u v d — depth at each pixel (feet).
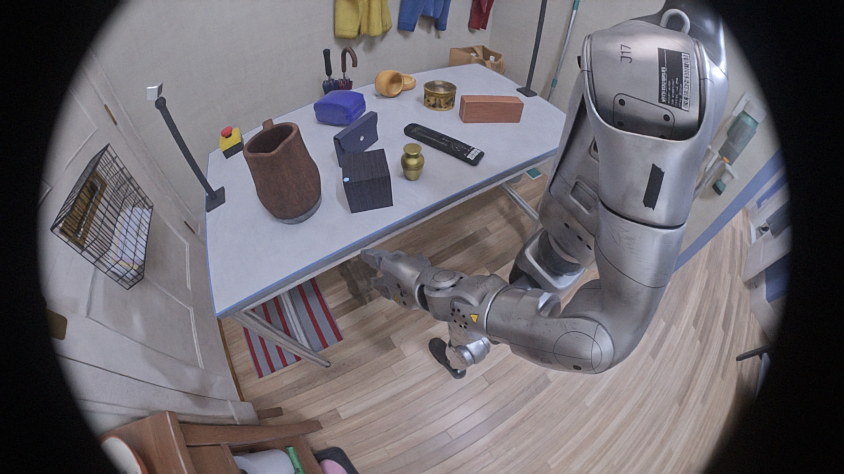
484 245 4.320
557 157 0.783
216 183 1.930
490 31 4.437
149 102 2.068
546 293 0.713
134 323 1.448
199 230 3.848
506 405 2.908
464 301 0.905
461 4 3.660
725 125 1.441
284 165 1.275
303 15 2.688
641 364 2.927
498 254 4.223
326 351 3.361
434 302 1.020
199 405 1.749
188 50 2.006
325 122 2.262
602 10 2.206
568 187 0.774
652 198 0.303
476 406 2.933
